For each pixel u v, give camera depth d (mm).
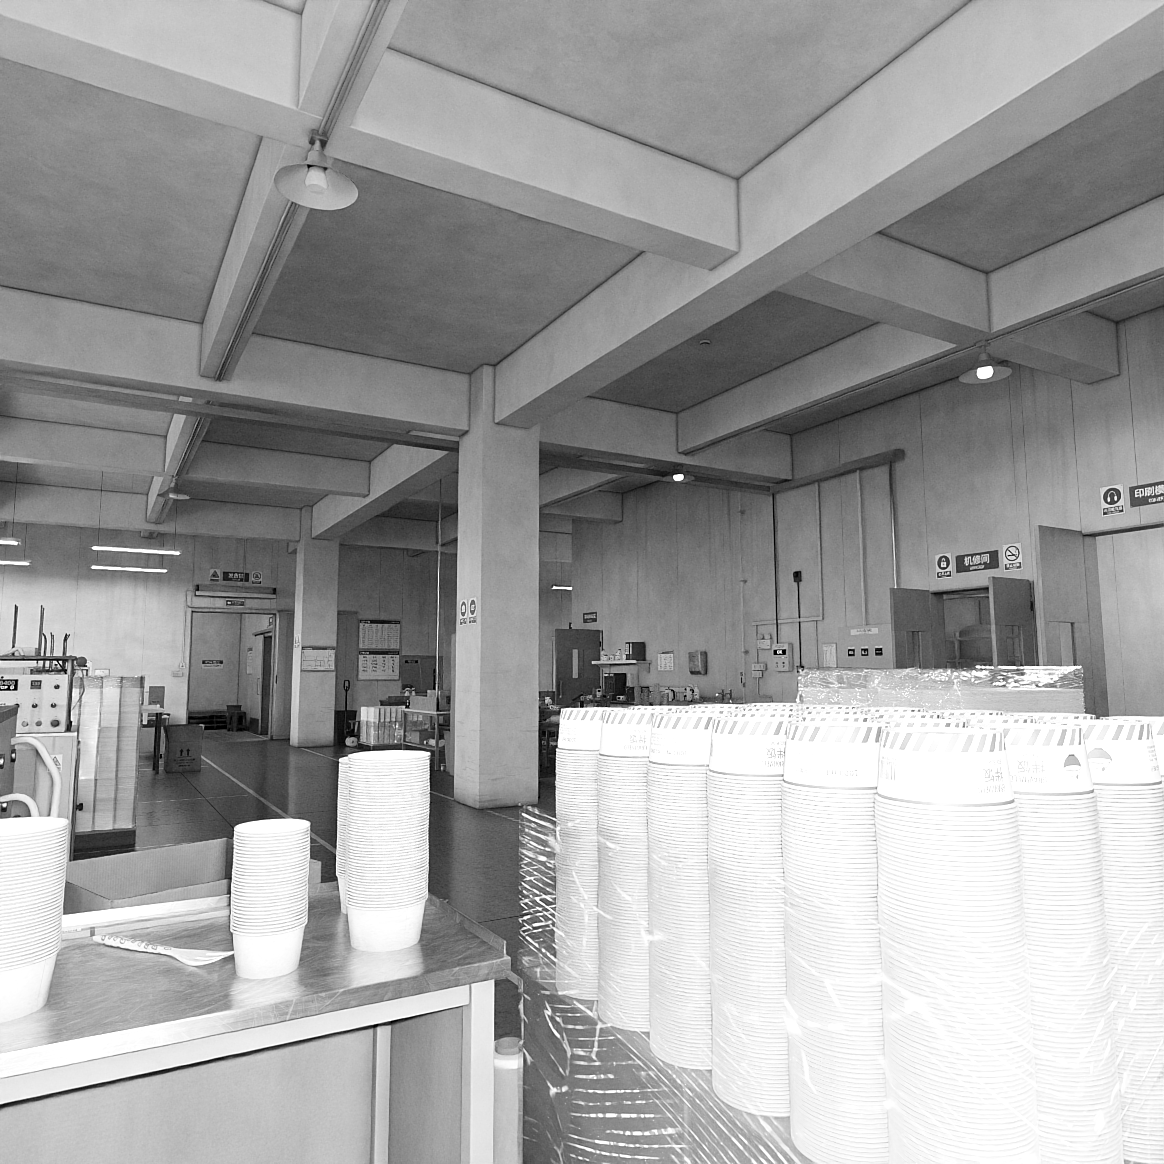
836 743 1024
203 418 8841
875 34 4258
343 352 8351
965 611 16090
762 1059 1100
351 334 7971
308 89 3920
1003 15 3888
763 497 11768
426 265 6636
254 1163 1638
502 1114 1713
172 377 7537
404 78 4360
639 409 10121
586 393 7803
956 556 9068
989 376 6911
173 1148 1573
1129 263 5855
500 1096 1718
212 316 6994
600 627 15358
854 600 10258
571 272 6761
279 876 1291
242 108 4046
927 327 6637
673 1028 1241
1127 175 5474
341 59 3730
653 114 4859
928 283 6407
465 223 6022
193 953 1370
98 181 5494
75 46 3644
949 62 4130
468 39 4281
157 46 3762
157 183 5519
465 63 4449
